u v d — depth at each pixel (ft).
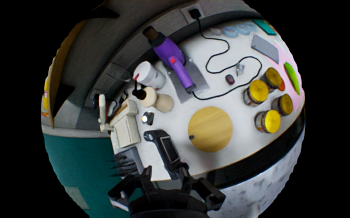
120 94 1.913
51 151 0.848
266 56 0.713
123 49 1.015
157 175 1.279
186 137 1.157
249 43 0.840
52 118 0.565
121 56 1.104
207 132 0.984
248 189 0.704
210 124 0.979
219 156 0.951
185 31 1.201
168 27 0.936
